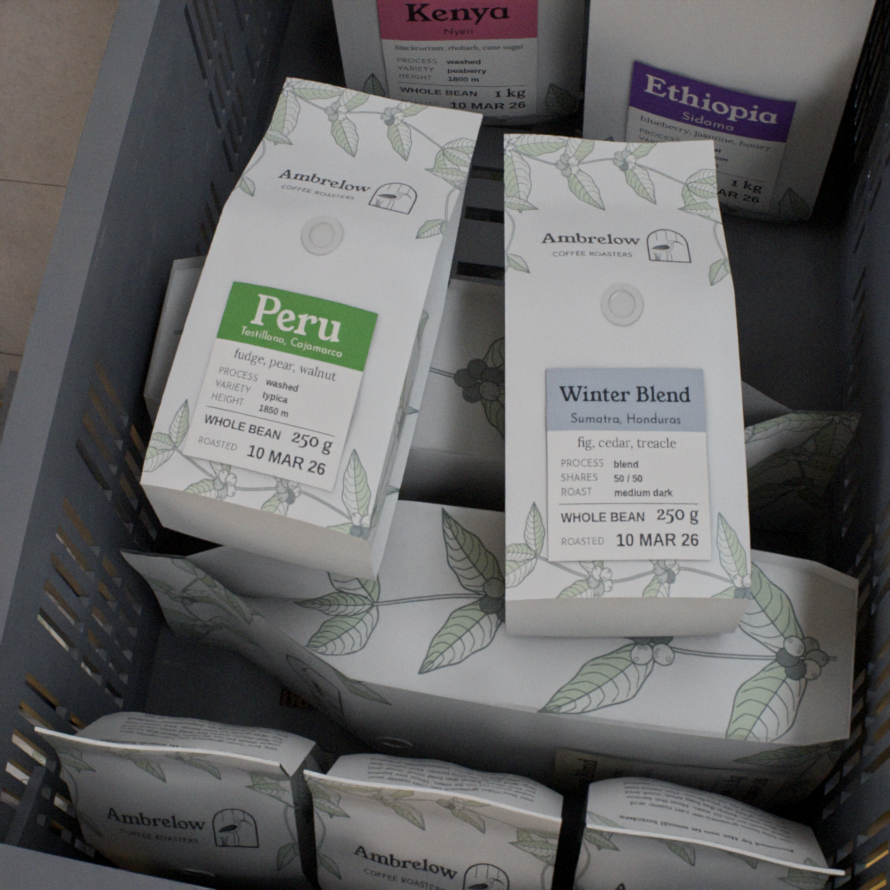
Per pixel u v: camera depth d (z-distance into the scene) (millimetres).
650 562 579
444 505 658
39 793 605
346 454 600
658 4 705
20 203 1513
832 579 641
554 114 875
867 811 598
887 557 628
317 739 767
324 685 665
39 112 1348
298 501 596
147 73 660
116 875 529
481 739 660
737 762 630
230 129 821
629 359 607
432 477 683
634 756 638
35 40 1245
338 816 583
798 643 631
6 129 1384
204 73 756
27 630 590
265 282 627
